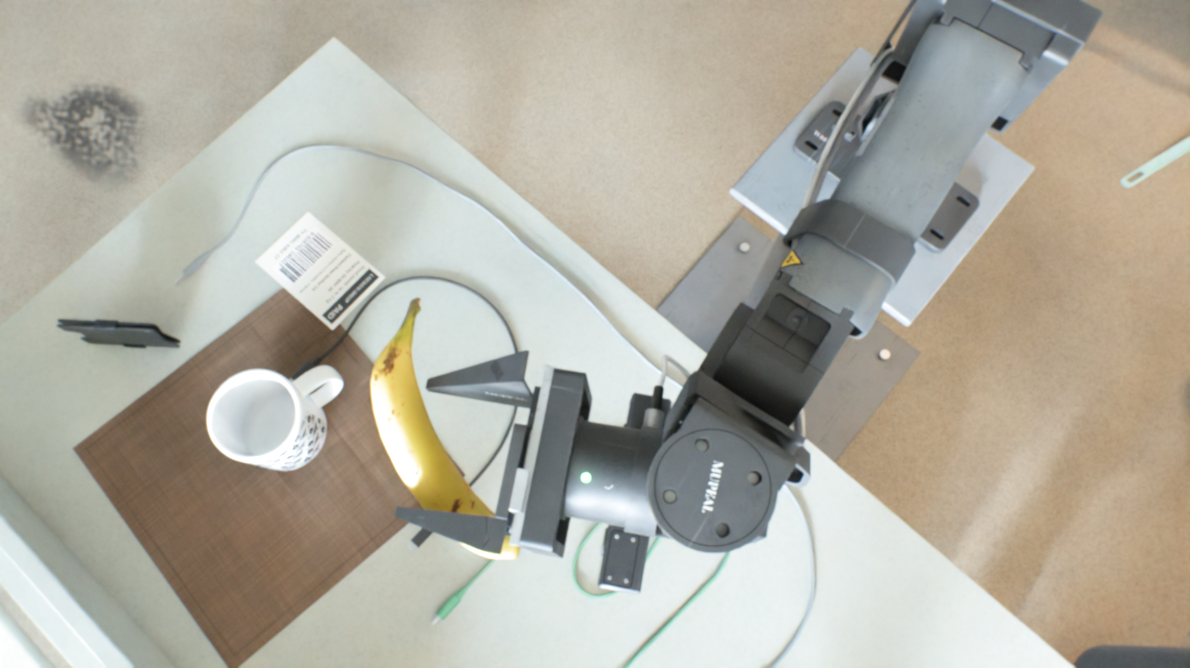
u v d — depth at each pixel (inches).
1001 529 62.18
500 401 22.39
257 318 36.20
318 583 33.23
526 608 32.97
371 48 73.59
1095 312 66.63
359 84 39.32
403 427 21.64
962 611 32.83
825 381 64.75
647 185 69.87
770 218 36.54
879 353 65.11
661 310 66.38
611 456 19.41
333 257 36.94
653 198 69.55
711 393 18.16
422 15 74.46
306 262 36.86
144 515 33.99
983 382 65.17
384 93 39.18
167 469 34.48
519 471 19.08
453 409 35.13
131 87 72.72
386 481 34.28
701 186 69.81
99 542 33.77
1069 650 59.89
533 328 36.05
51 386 35.52
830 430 63.72
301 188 37.90
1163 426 64.15
